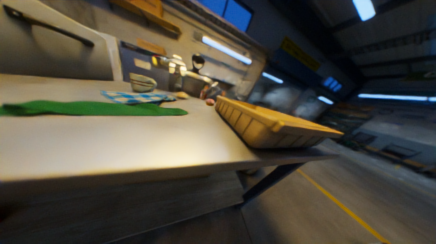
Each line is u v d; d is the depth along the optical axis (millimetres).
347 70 3340
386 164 2684
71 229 319
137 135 131
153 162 97
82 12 1288
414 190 1567
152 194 471
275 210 679
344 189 1113
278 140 176
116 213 379
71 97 190
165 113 237
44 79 251
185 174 113
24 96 150
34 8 232
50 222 321
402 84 3420
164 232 450
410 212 1029
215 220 540
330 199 911
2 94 140
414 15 1735
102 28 1514
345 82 4089
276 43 2405
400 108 3321
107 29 1533
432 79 1758
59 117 125
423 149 2864
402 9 1690
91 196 407
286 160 186
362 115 3801
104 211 376
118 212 383
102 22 1480
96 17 1438
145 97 300
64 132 104
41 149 81
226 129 246
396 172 2228
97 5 1381
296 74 2743
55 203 363
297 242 541
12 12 205
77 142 96
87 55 359
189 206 463
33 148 80
